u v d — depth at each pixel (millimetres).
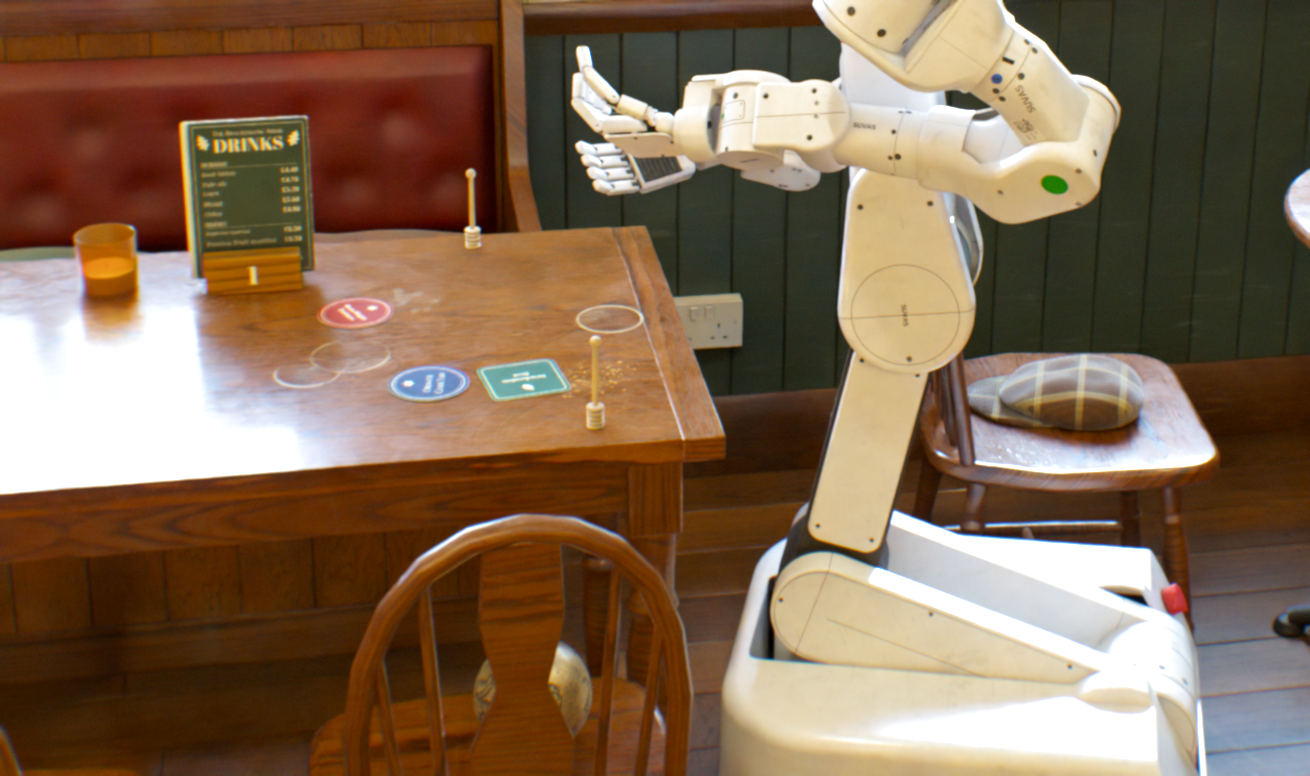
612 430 2550
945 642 2738
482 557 2035
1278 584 3705
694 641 3498
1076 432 3225
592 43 3721
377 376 2665
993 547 3040
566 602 3596
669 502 2595
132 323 2790
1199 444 3200
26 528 2454
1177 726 2740
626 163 3105
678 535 3806
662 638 2131
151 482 2411
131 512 2475
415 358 2715
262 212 2889
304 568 3390
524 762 2151
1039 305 4055
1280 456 4136
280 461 2460
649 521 2597
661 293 2919
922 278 2575
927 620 2731
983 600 2890
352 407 2587
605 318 2840
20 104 3444
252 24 3507
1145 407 3307
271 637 3406
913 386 2678
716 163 3146
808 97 2475
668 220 3851
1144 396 3342
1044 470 3114
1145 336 4122
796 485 3983
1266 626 3581
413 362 2705
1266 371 4184
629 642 2675
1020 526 3544
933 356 2604
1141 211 4037
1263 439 4199
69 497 2396
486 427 2549
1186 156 4020
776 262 3919
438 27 3586
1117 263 4061
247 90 3512
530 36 3695
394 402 2602
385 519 2545
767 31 3779
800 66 3811
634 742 2486
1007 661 2737
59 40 3467
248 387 2629
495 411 2587
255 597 3388
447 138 3606
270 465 2450
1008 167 2386
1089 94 2412
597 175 3040
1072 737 2629
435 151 3610
